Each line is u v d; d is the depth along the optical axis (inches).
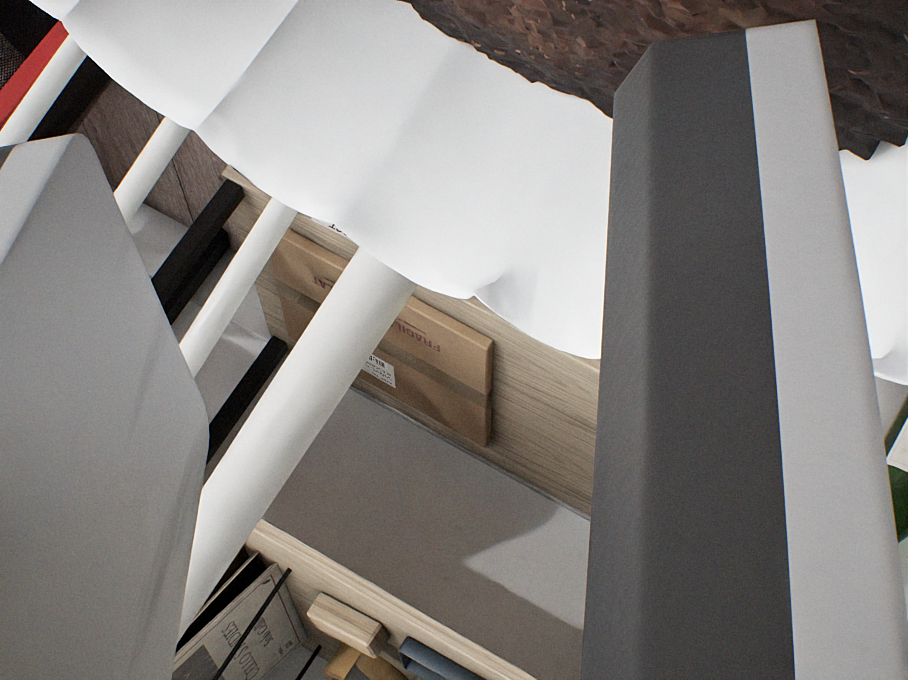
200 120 6.70
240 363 105.33
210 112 6.69
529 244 6.55
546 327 6.55
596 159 6.52
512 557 99.07
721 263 2.35
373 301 30.74
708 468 2.02
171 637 3.36
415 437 102.55
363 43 6.69
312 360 30.48
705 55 2.85
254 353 105.54
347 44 6.68
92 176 3.25
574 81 6.19
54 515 2.92
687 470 2.02
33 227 2.97
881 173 5.74
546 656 96.51
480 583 98.56
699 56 2.85
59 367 3.01
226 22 6.63
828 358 2.13
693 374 2.17
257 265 31.47
